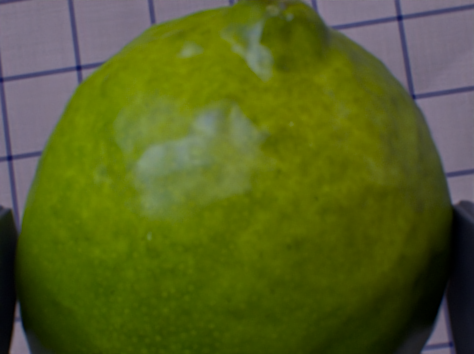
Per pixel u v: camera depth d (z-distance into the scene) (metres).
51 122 0.413
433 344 0.393
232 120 0.131
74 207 0.136
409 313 0.140
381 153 0.136
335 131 0.134
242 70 0.136
